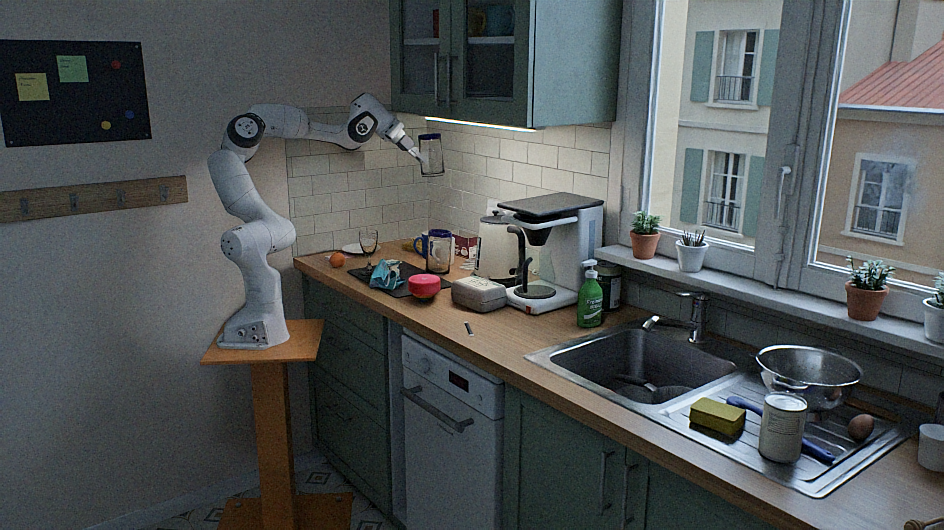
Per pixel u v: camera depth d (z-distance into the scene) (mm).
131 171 2306
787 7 1687
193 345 2557
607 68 2081
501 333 1985
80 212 2223
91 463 2430
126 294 2379
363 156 2802
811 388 1455
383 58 2768
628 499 1548
